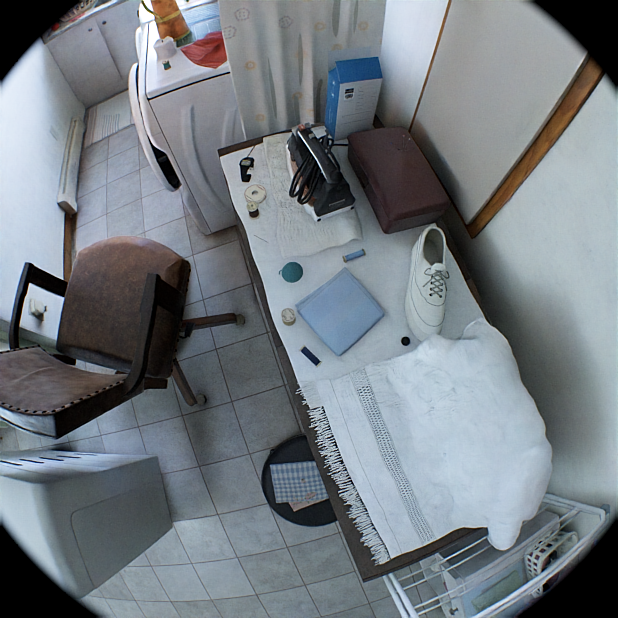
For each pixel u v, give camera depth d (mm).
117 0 1264
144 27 954
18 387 558
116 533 793
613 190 377
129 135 1951
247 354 1525
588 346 548
